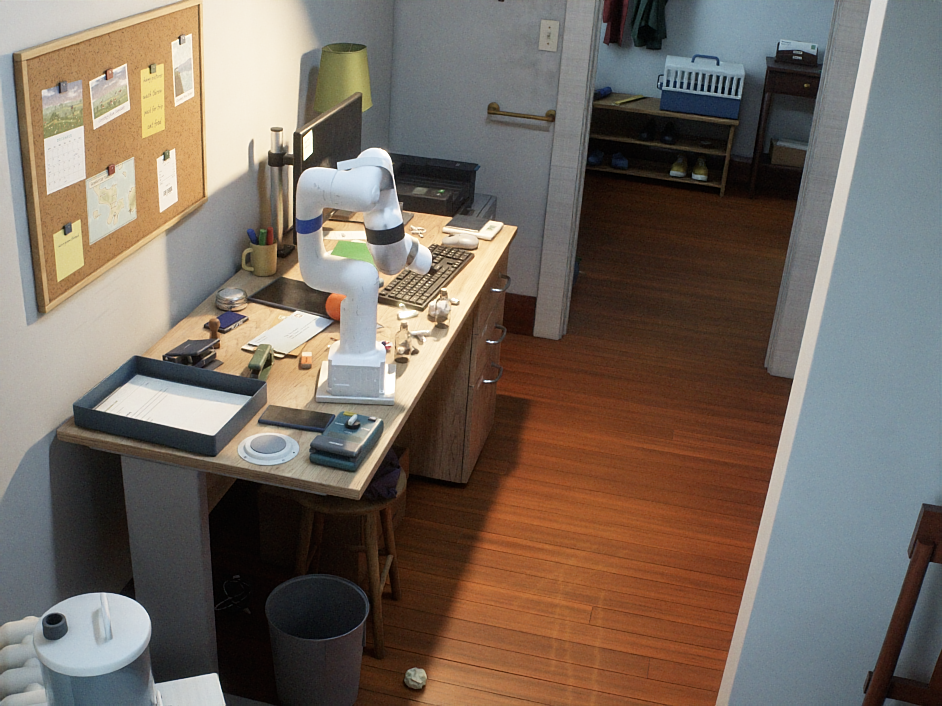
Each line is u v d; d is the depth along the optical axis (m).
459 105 4.194
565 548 3.236
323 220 3.002
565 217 4.272
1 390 2.031
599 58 6.636
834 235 1.761
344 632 2.666
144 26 2.289
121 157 2.299
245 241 3.082
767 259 5.552
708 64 6.296
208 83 2.674
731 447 3.827
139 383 2.388
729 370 4.372
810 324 1.897
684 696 2.705
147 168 2.420
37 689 1.724
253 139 3.011
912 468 1.849
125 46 2.229
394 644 2.815
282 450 2.182
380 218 2.322
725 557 3.243
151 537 2.333
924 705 1.911
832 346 1.789
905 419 1.813
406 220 3.433
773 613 2.045
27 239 2.033
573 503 3.452
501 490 3.492
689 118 6.288
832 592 1.995
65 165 2.091
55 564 2.330
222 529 3.207
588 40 3.951
